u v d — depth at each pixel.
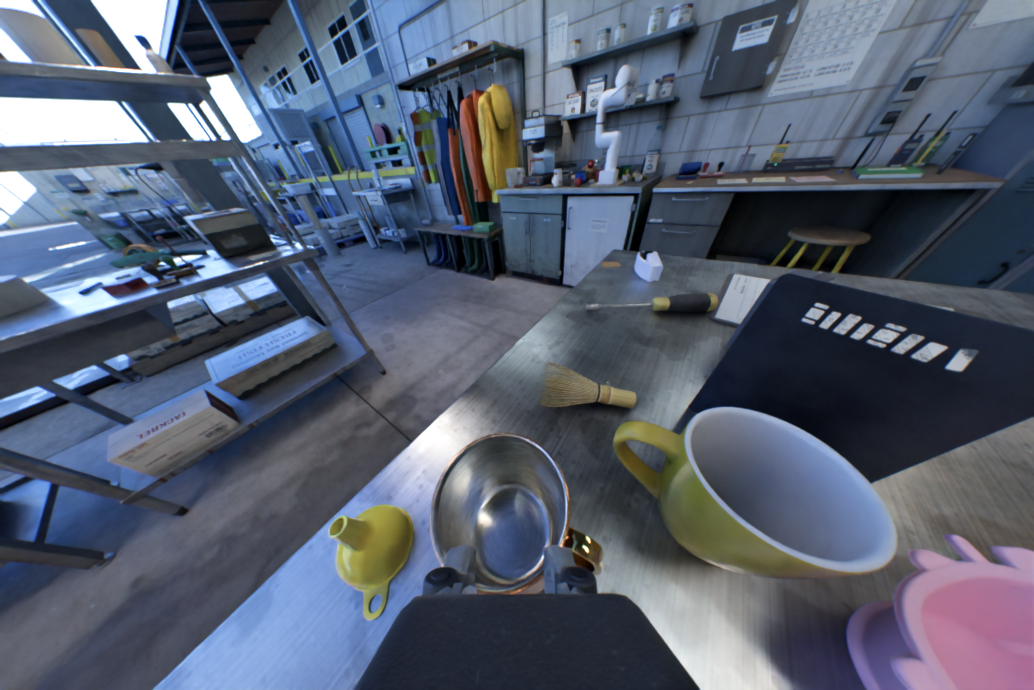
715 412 0.166
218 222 1.058
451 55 2.339
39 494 0.974
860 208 1.482
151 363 1.917
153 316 0.881
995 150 1.075
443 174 2.636
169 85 0.720
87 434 1.516
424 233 4.049
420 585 0.189
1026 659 0.129
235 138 0.855
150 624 0.817
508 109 2.148
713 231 1.490
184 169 1.312
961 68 1.119
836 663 0.145
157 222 7.384
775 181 1.280
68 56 0.642
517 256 2.538
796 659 0.147
